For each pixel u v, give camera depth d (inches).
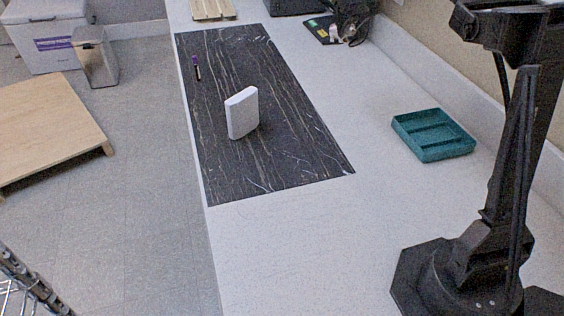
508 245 17.77
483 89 32.64
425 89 39.42
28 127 82.28
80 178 77.16
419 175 30.07
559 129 26.59
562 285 23.05
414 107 37.21
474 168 30.74
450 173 30.27
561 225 26.47
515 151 15.40
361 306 21.93
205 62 43.61
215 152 31.85
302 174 29.96
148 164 80.45
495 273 18.92
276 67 42.87
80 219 69.30
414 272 23.21
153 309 56.72
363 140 33.31
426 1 37.52
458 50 34.60
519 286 19.58
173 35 49.09
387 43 44.76
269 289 22.67
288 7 53.06
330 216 26.88
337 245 25.05
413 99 38.28
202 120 35.21
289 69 42.55
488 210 17.37
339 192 28.62
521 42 13.95
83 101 98.06
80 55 94.91
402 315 21.51
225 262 24.02
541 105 14.59
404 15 41.56
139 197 73.43
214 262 24.01
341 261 24.15
